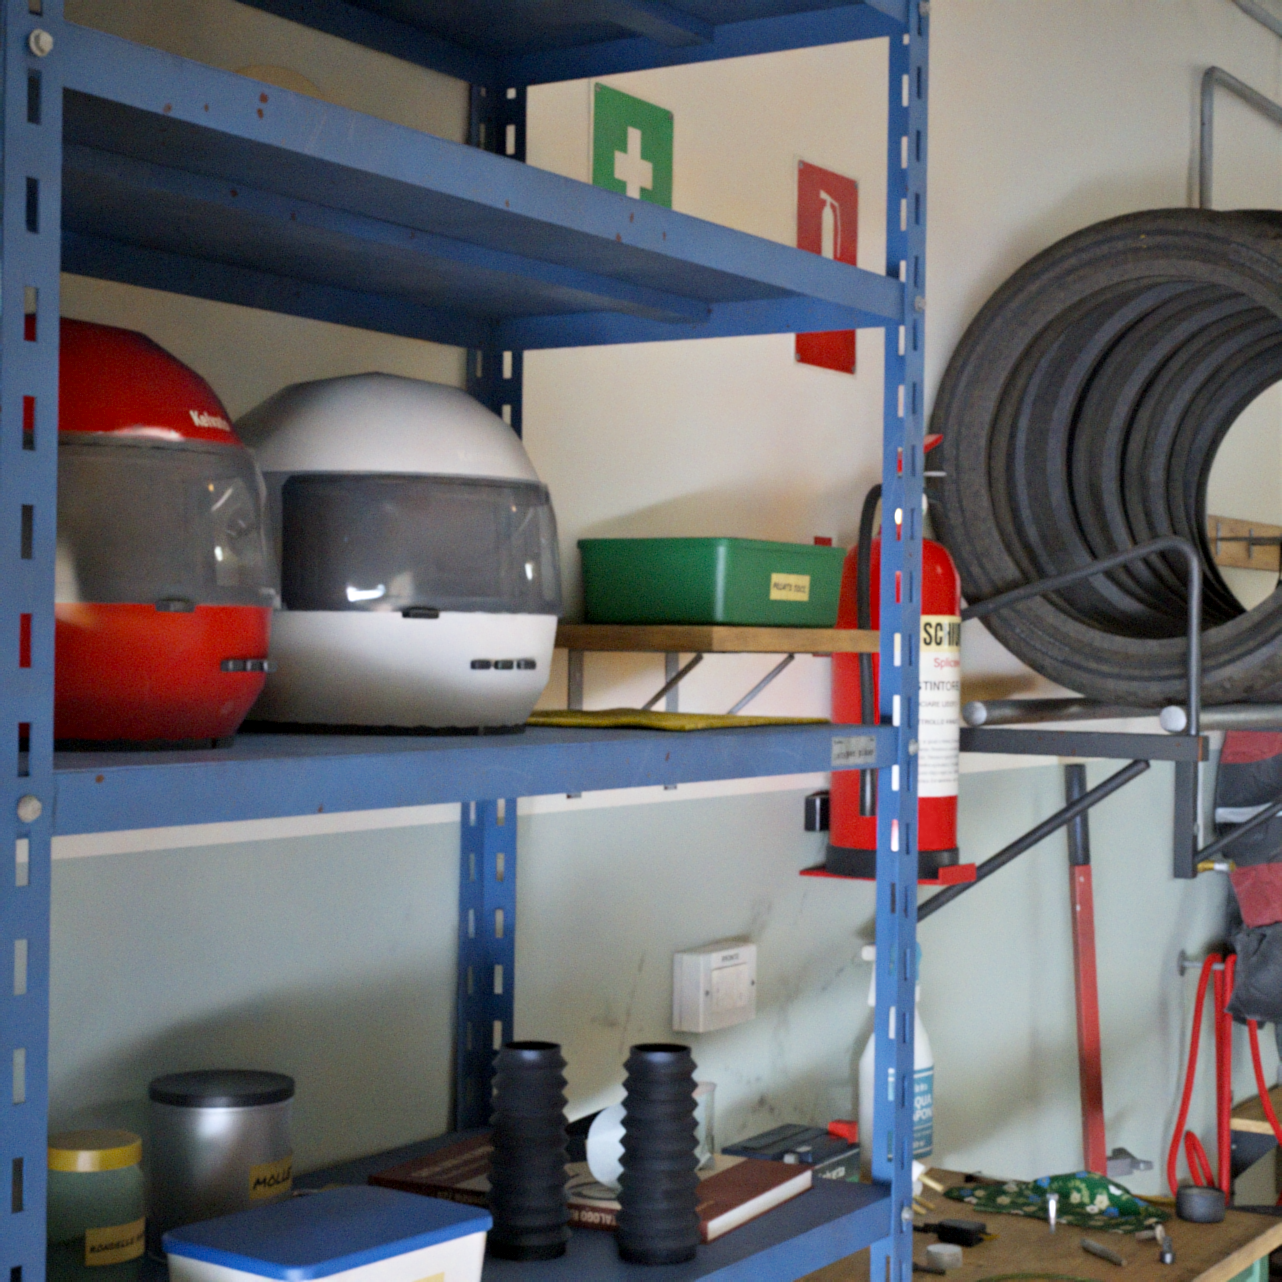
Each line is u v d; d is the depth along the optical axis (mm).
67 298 1727
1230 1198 3955
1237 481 3998
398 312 2039
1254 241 2698
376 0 1965
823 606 2337
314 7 1940
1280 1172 4221
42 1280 1120
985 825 3131
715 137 2513
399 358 2059
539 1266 1673
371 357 2026
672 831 2456
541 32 2061
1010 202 3175
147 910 1805
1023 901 3242
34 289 1700
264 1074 1736
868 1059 2719
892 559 1941
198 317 1844
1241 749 3853
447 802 1393
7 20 1092
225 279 1853
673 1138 1685
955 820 2648
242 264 1852
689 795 2484
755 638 2173
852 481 2792
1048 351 3042
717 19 2009
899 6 1889
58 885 1727
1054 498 3073
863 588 2587
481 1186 1837
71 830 1138
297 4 1922
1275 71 4147
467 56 2118
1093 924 3264
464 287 1956
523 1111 1686
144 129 1361
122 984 1783
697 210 2483
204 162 1454
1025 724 3240
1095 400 3132
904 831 1906
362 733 1569
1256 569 4065
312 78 1956
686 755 1623
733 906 2566
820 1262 1800
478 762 1418
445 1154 1949
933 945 2998
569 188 1493
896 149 1942
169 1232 1447
